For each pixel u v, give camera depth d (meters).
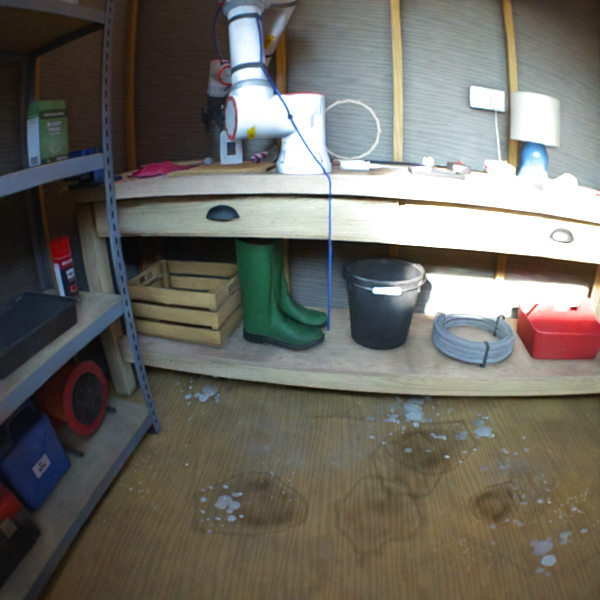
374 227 1.029
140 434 1.148
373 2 1.192
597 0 0.898
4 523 0.551
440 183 0.898
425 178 0.934
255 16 0.815
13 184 0.593
